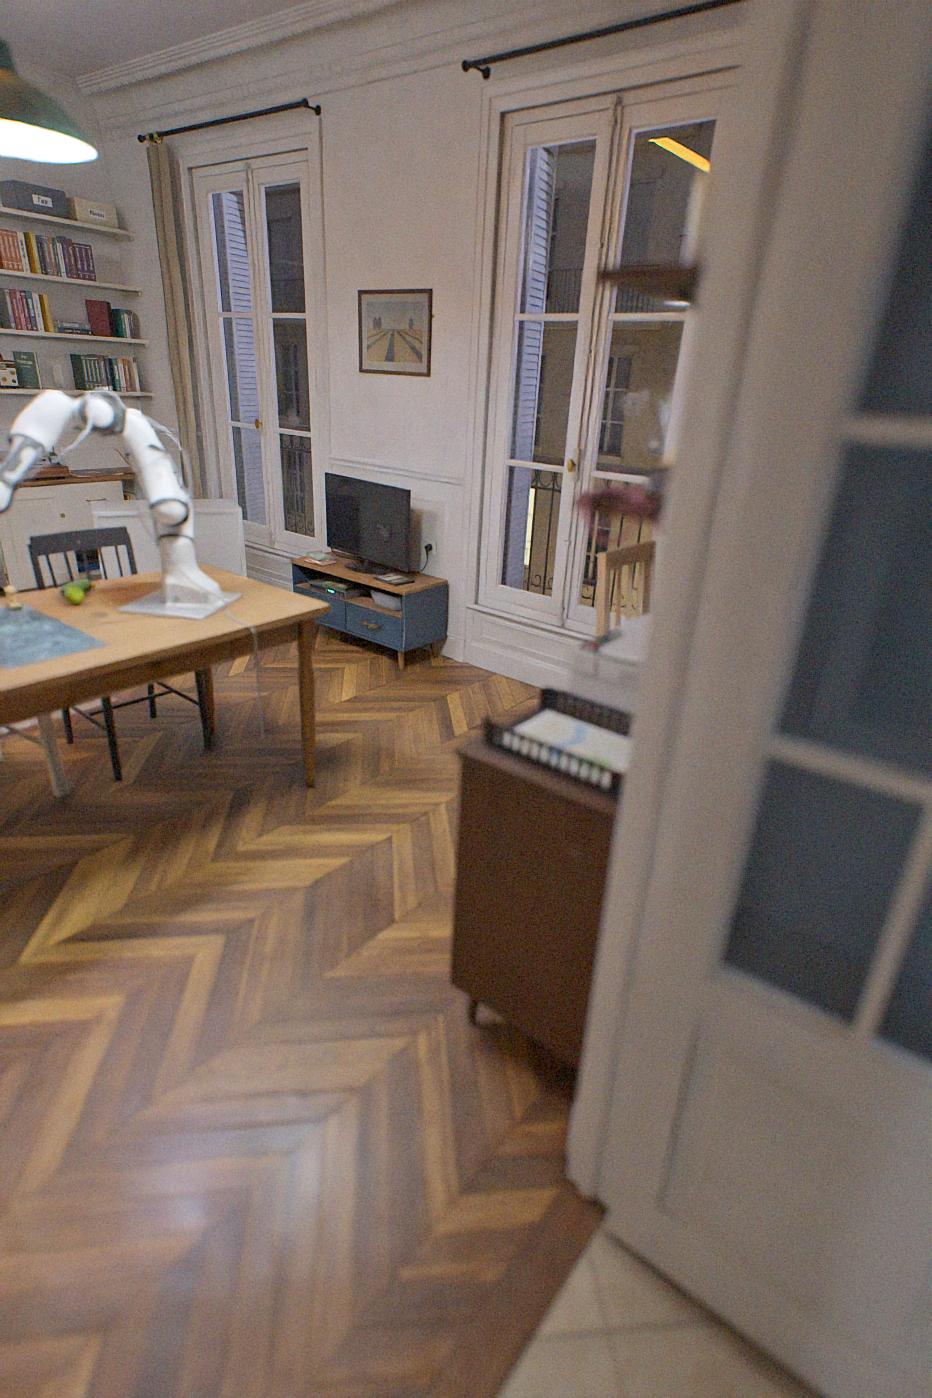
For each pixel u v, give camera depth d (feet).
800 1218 3.942
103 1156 5.205
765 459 2.929
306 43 12.155
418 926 7.409
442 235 11.890
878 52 2.405
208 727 10.450
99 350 17.466
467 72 10.900
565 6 9.737
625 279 3.698
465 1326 4.396
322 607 8.752
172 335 16.191
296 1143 5.334
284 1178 5.109
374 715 11.808
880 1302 3.804
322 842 8.623
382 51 11.497
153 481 7.819
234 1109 5.549
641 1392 4.172
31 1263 4.612
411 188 12.003
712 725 3.390
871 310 2.616
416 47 11.157
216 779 9.803
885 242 2.541
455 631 14.131
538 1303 4.518
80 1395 4.068
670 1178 4.449
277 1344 4.285
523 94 10.464
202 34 12.520
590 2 9.543
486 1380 4.181
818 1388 4.200
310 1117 5.514
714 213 2.956
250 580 9.633
